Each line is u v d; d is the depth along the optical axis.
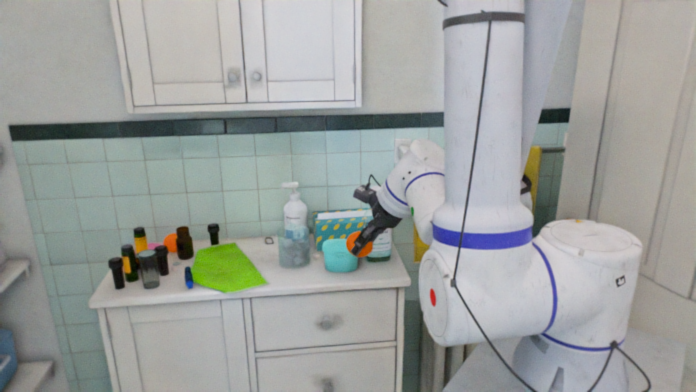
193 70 1.325
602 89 1.290
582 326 0.832
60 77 1.442
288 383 1.448
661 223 1.196
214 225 1.520
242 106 1.366
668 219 1.170
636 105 1.210
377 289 1.384
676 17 1.094
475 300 0.765
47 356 1.724
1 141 1.479
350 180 1.648
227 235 1.657
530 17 0.834
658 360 0.993
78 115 1.482
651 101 1.173
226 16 1.287
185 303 1.325
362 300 1.389
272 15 1.305
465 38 0.731
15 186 1.526
